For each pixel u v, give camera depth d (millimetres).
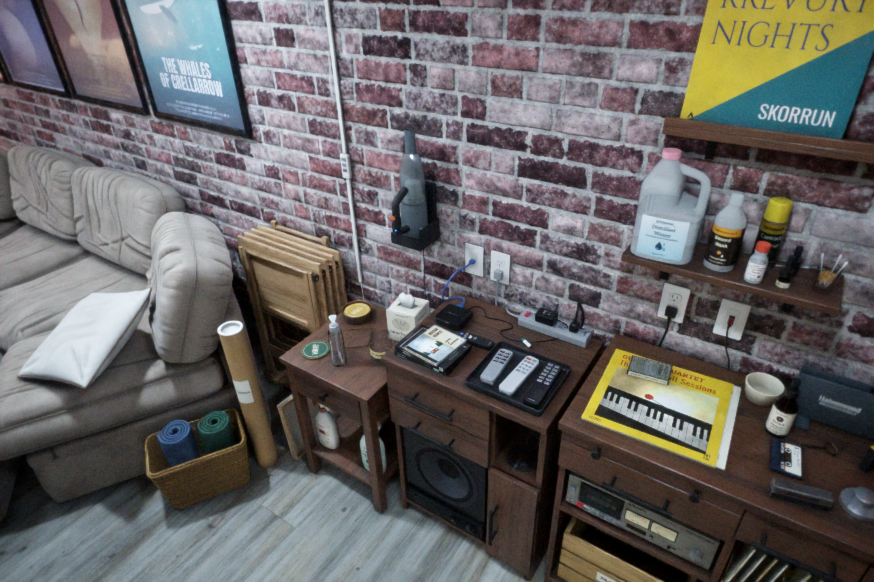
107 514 2131
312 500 2155
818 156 1222
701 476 1260
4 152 3239
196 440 2219
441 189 1855
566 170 1572
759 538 1239
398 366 1664
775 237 1278
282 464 2306
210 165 2541
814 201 1267
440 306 1914
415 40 1648
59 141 3299
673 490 1314
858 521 1155
